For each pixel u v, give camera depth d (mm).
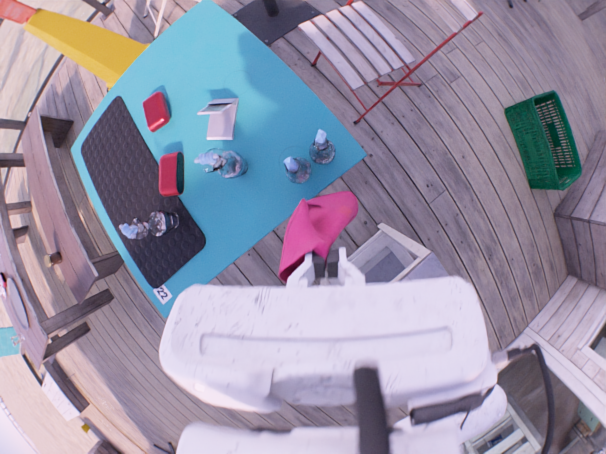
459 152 1203
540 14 874
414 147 1227
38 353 828
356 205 491
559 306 1107
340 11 743
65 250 1009
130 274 1475
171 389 1597
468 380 98
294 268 240
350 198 480
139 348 1565
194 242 604
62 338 1265
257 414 1546
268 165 569
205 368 107
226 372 105
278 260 1365
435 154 1220
